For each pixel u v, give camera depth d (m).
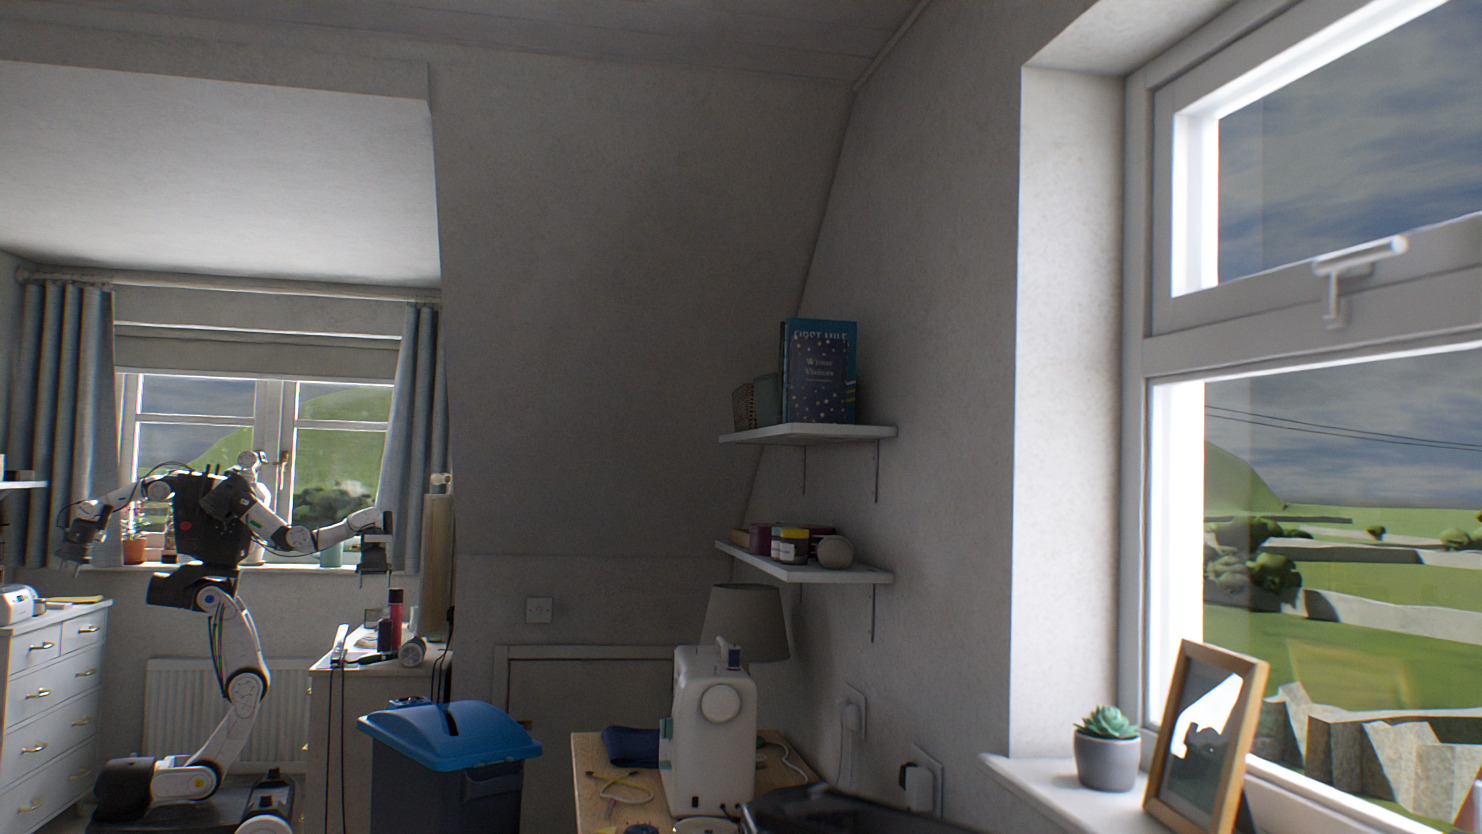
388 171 2.826
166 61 2.165
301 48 2.216
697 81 2.362
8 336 4.196
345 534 3.789
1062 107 1.551
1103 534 1.528
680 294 2.816
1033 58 1.511
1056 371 1.527
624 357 2.966
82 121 2.483
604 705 3.631
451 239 2.612
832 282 2.553
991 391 1.598
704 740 2.071
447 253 2.642
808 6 2.003
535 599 3.597
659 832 2.009
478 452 3.197
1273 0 1.247
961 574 1.682
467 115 2.368
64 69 2.148
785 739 2.747
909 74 2.046
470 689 3.547
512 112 2.373
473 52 2.260
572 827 3.589
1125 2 1.327
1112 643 1.522
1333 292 1.108
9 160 2.838
